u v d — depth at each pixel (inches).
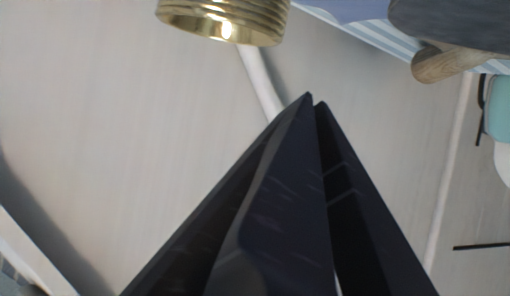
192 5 10.29
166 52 15.01
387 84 23.99
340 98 21.53
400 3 11.62
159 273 3.68
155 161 15.39
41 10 12.29
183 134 15.97
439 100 28.10
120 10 13.75
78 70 13.20
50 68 12.68
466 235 34.80
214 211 3.99
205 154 16.75
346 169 4.22
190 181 16.49
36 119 12.65
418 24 12.99
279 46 18.36
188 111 15.95
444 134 29.29
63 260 13.81
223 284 2.58
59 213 13.50
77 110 13.36
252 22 10.41
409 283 3.72
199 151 16.55
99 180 14.17
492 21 11.65
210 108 16.57
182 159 16.11
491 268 39.20
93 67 13.48
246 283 2.41
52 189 13.25
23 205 12.78
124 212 14.92
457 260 33.98
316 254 3.18
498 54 14.54
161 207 15.84
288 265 2.91
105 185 14.33
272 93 17.90
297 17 18.78
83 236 14.11
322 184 3.80
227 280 2.57
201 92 16.19
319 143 4.60
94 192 14.12
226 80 16.85
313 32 19.56
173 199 16.12
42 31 12.39
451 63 15.33
